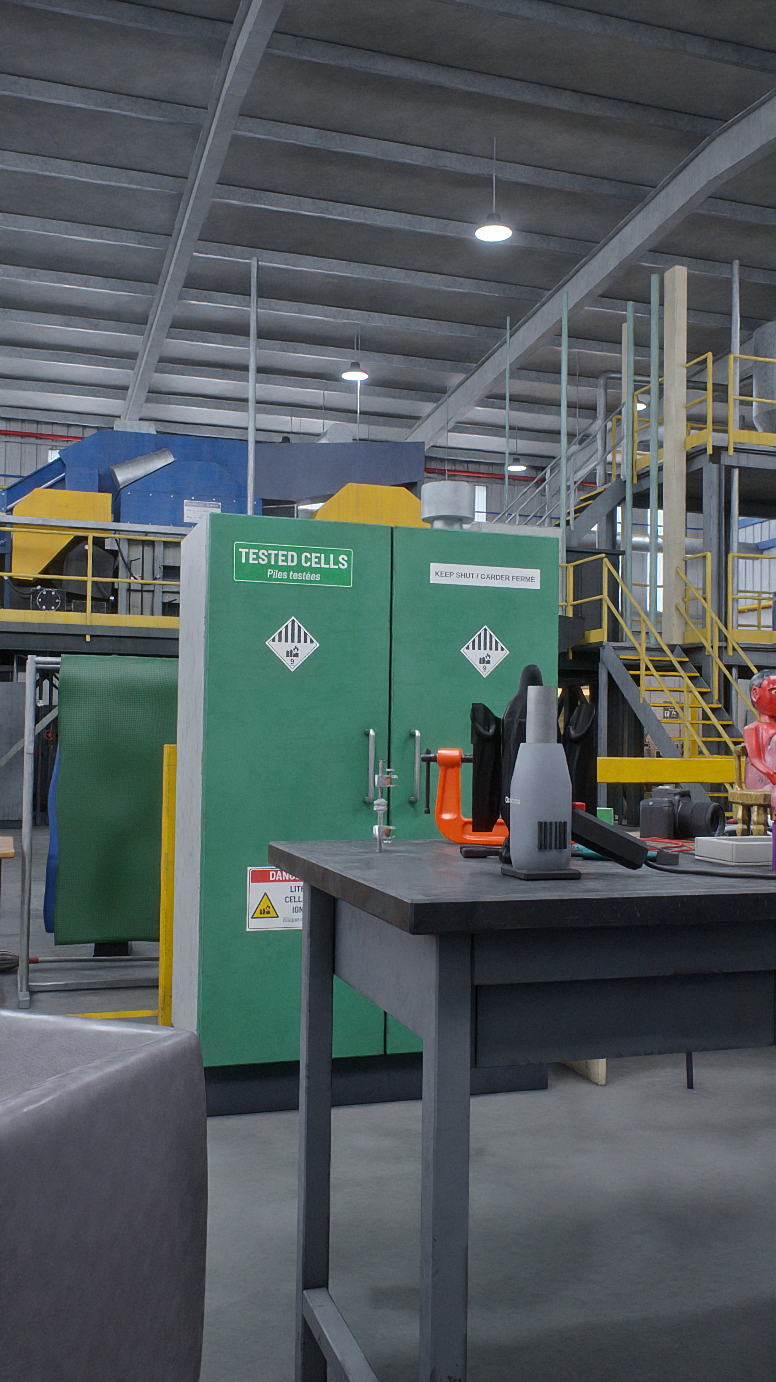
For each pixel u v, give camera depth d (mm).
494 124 14249
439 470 26666
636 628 28363
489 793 1721
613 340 20654
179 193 15361
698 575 28925
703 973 1507
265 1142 3138
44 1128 1121
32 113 13952
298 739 3401
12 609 14133
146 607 14515
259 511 14856
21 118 14048
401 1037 3469
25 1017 1475
